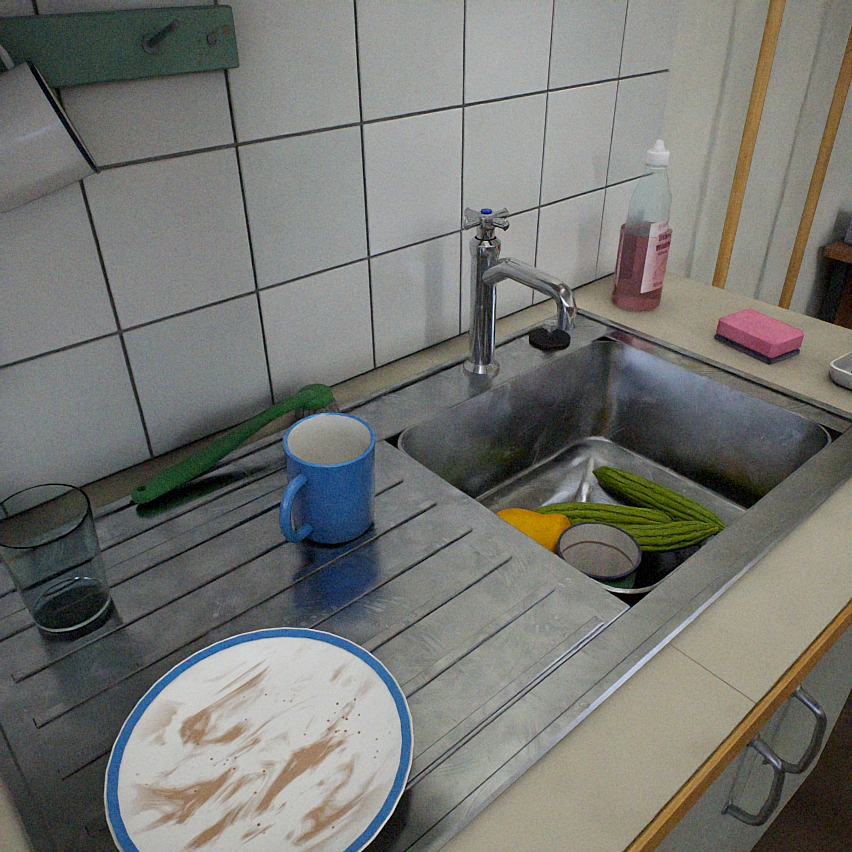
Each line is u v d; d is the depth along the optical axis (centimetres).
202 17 63.8
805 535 69.7
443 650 58.3
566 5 93.4
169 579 65.0
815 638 59.4
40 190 55.7
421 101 84.6
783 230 163.9
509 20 88.3
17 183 53.9
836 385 93.1
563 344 101.7
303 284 84.3
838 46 146.2
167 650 58.2
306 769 49.1
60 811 47.6
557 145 102.8
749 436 92.6
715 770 51.3
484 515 72.0
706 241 143.1
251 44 69.3
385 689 53.1
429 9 80.4
